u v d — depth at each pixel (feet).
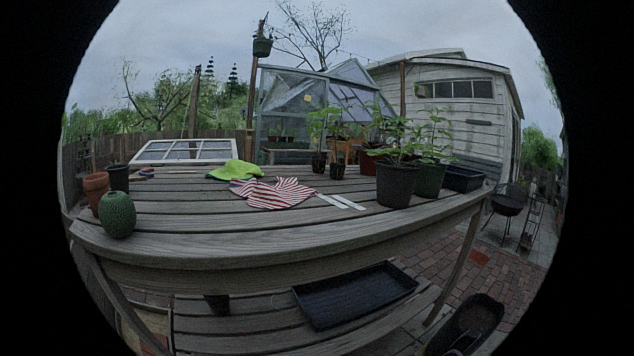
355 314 2.166
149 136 7.094
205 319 1.724
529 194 8.090
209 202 1.162
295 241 0.826
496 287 2.545
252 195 1.298
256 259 0.698
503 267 3.178
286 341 1.667
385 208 1.286
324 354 1.490
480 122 8.819
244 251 0.704
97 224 0.505
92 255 0.354
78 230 0.298
